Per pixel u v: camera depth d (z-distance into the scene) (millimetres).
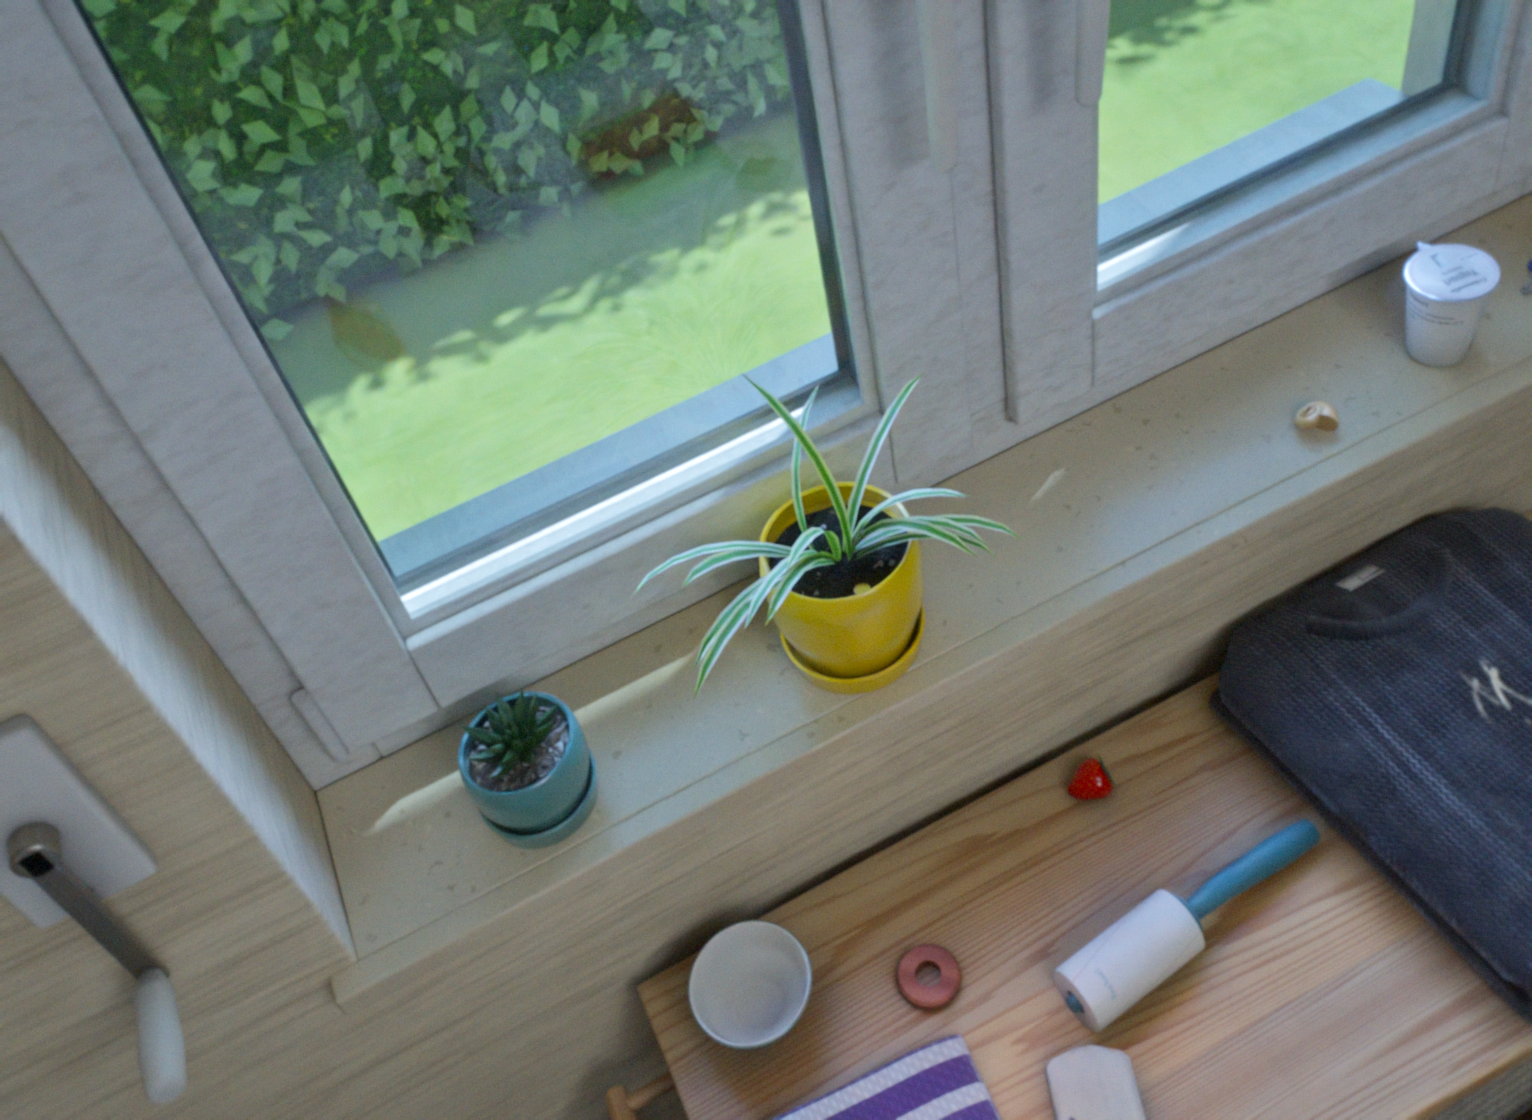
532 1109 1194
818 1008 1069
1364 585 1158
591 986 1120
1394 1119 950
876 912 1111
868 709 1030
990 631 1057
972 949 1078
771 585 923
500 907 978
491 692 1089
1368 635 1122
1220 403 1169
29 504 712
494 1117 1175
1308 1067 981
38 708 737
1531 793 1018
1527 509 1300
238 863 866
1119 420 1177
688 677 1080
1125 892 1086
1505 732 1052
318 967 959
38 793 750
